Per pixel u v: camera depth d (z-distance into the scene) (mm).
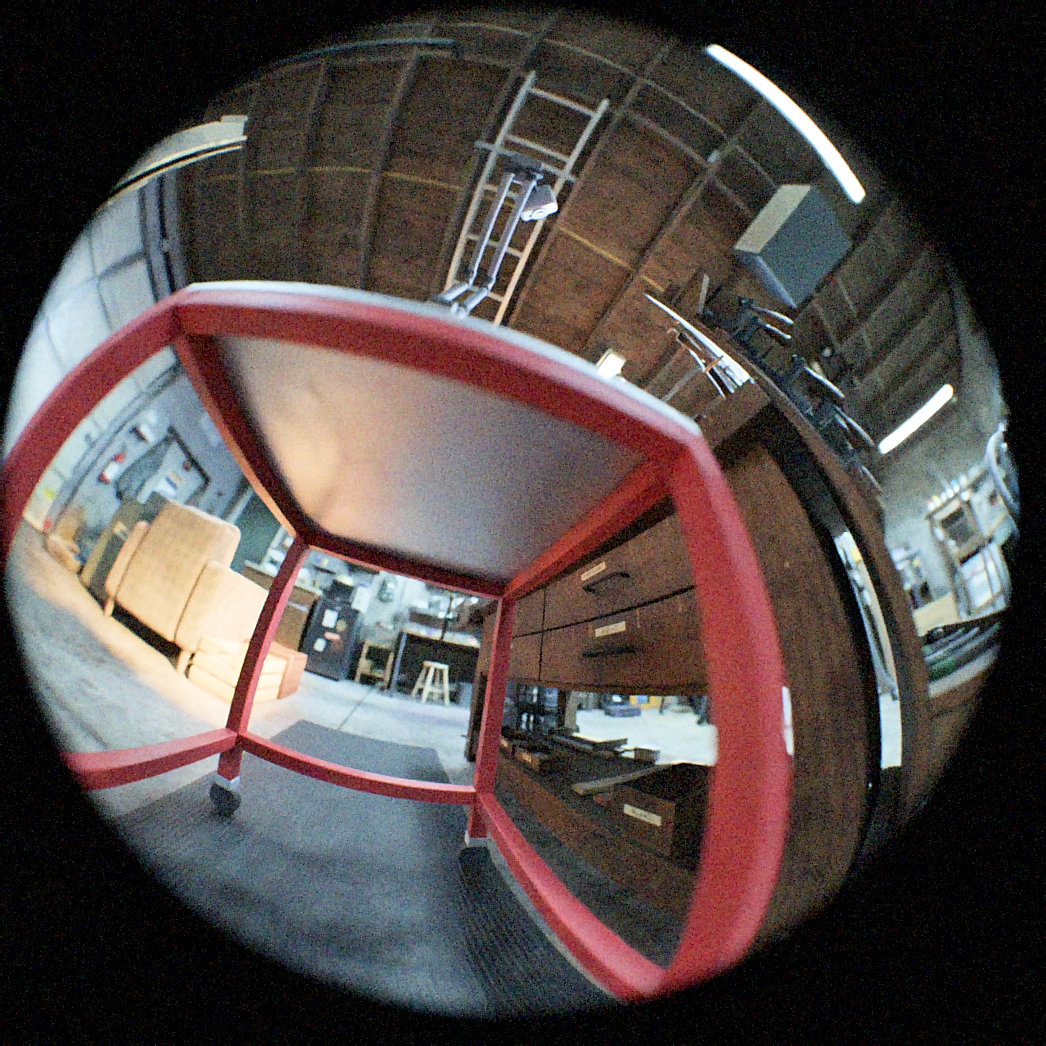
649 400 213
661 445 204
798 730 142
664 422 202
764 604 123
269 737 565
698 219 866
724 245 939
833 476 172
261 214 823
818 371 1091
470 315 1702
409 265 1382
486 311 1670
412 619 3238
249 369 200
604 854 250
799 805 87
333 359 200
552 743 938
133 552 608
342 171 744
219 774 202
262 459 323
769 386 265
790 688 176
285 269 1260
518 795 557
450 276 1244
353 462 324
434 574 611
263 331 139
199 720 396
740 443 327
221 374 192
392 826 367
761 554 278
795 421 225
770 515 278
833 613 163
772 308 1136
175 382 1367
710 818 70
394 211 1049
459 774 792
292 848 176
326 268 1327
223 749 220
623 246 1154
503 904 176
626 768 602
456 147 719
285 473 363
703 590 152
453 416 251
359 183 844
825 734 112
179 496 1840
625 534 588
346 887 142
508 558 517
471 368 172
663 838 203
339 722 1035
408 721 1473
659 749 657
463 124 590
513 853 194
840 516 400
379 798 481
